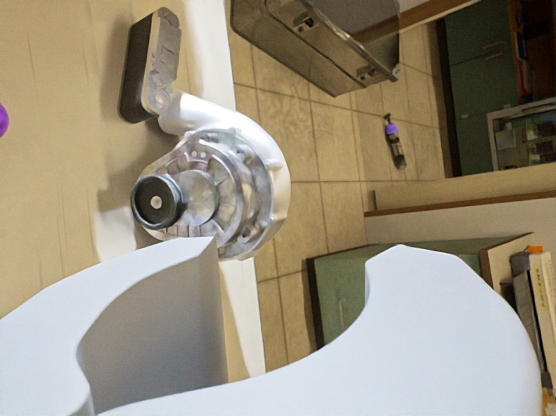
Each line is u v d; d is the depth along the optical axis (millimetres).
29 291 461
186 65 651
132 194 518
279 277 1921
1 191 453
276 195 515
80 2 541
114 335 85
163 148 603
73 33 529
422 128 3324
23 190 468
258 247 543
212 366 127
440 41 3729
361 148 2601
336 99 2449
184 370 112
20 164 469
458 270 102
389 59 2164
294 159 2100
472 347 66
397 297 82
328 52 2015
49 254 479
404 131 3080
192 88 654
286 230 1994
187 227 516
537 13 3706
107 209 532
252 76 1938
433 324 72
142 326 95
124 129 562
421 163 3240
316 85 2300
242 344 671
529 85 3478
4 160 459
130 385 92
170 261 105
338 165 2390
